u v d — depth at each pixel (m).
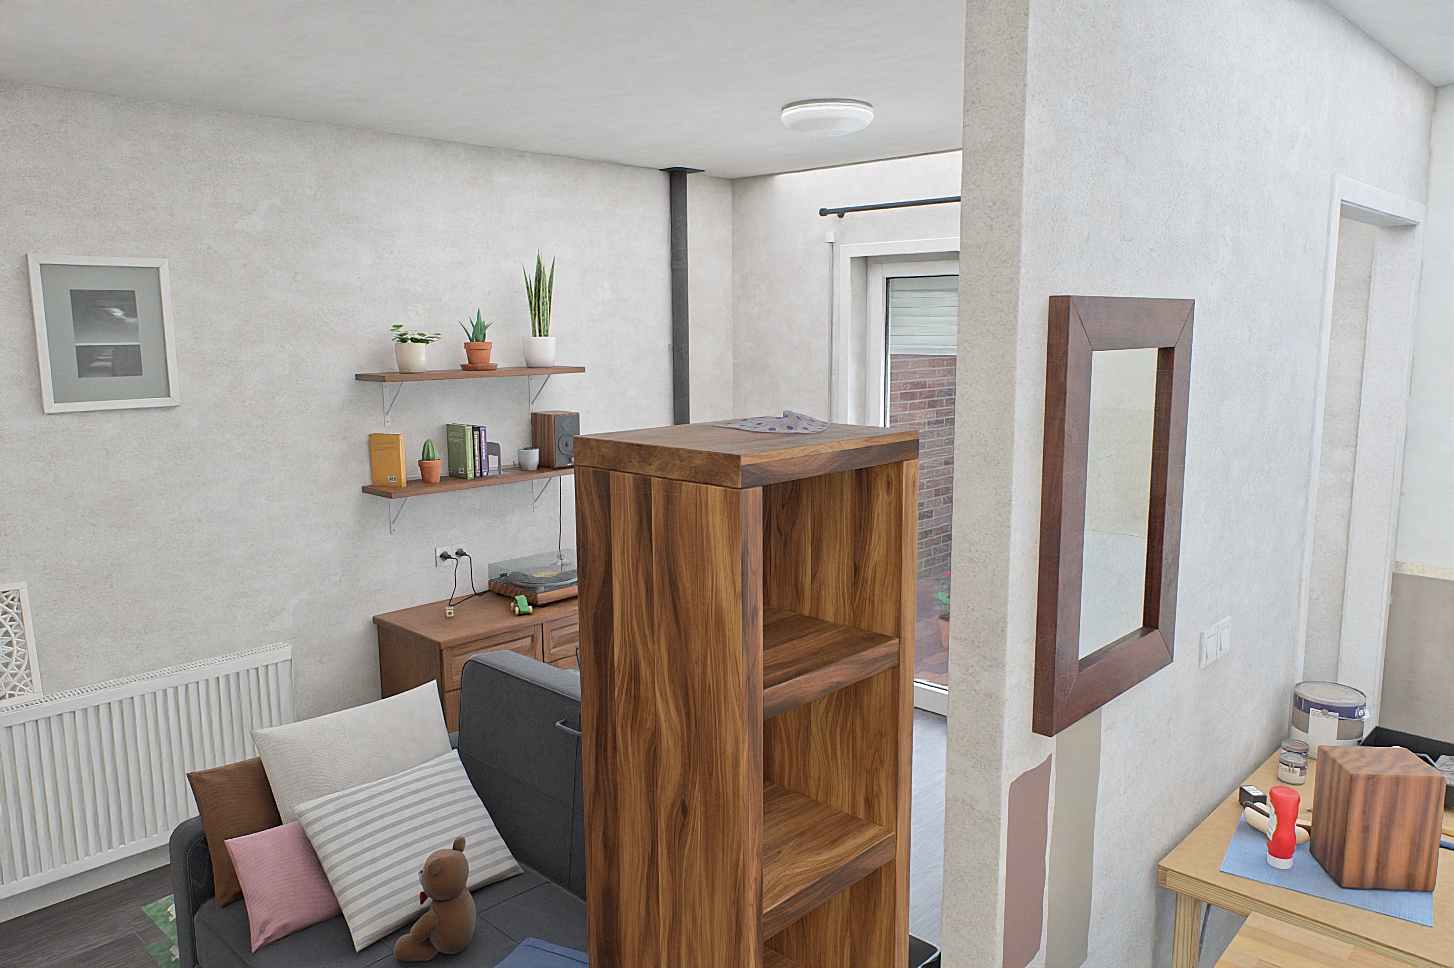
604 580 1.512
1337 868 1.995
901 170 4.568
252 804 2.586
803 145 4.269
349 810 2.480
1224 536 2.244
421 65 2.908
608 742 1.550
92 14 2.412
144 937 3.164
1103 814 1.914
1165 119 1.804
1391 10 2.447
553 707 2.716
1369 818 1.955
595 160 4.628
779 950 1.863
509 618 3.999
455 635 3.785
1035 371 1.555
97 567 3.356
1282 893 1.979
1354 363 3.448
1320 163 2.474
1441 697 3.433
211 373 3.549
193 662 3.564
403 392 4.073
